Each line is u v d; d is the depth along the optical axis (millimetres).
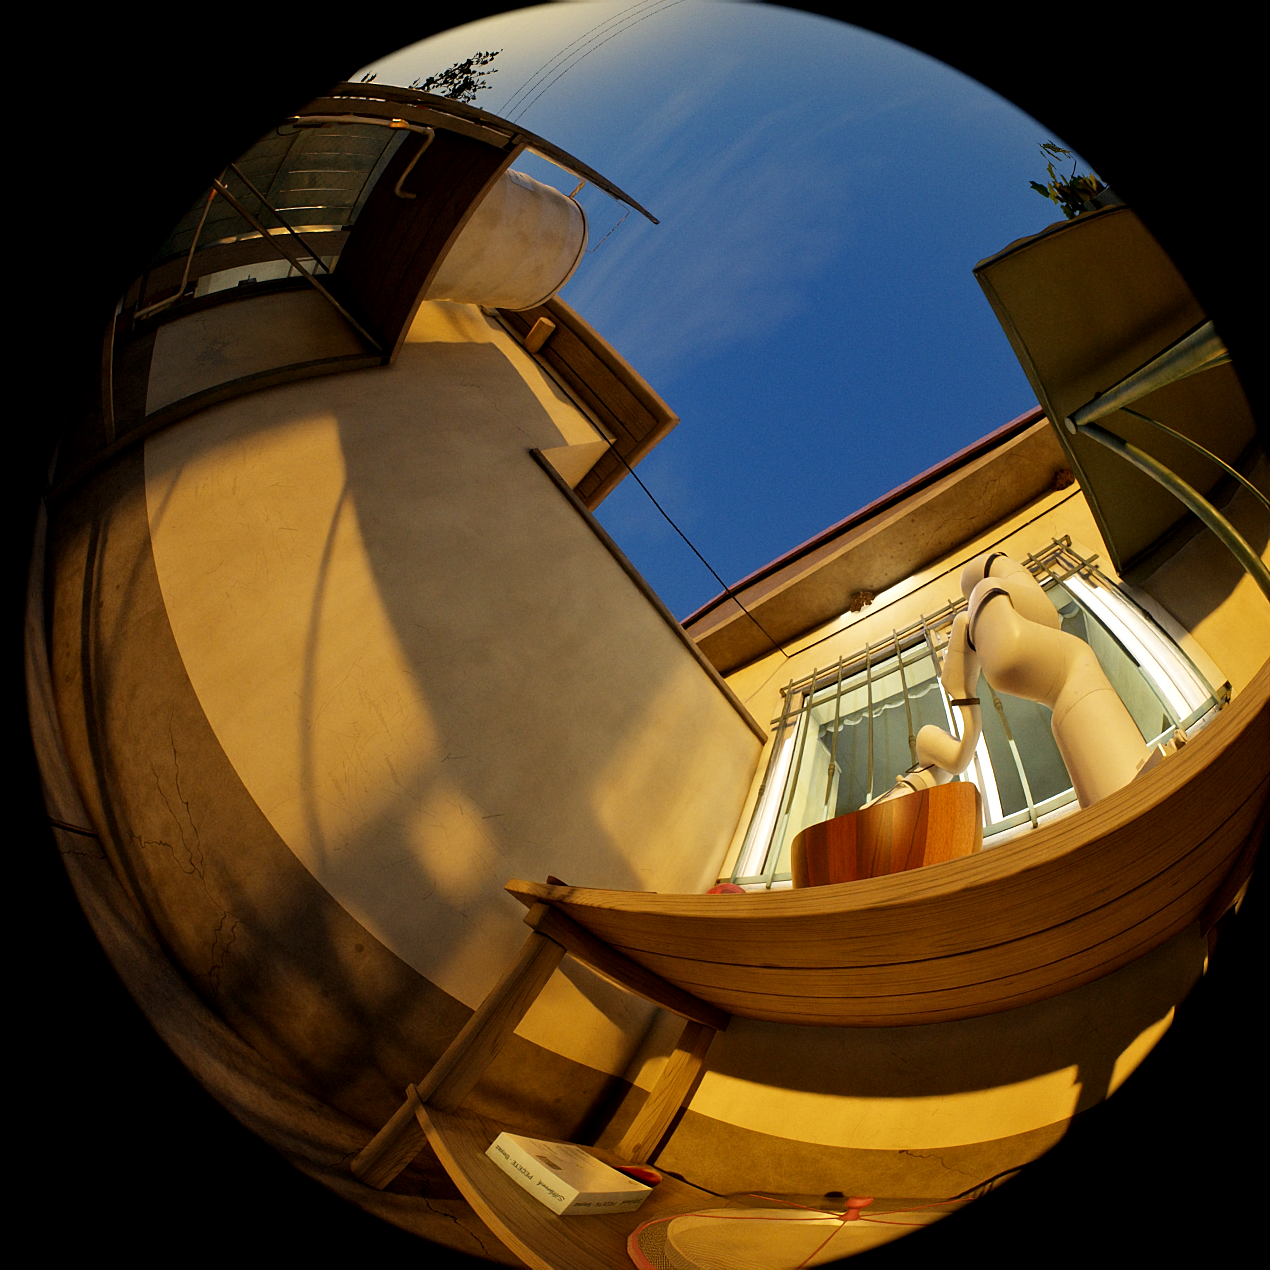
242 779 409
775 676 2101
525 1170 124
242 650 489
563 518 1362
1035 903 144
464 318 1486
